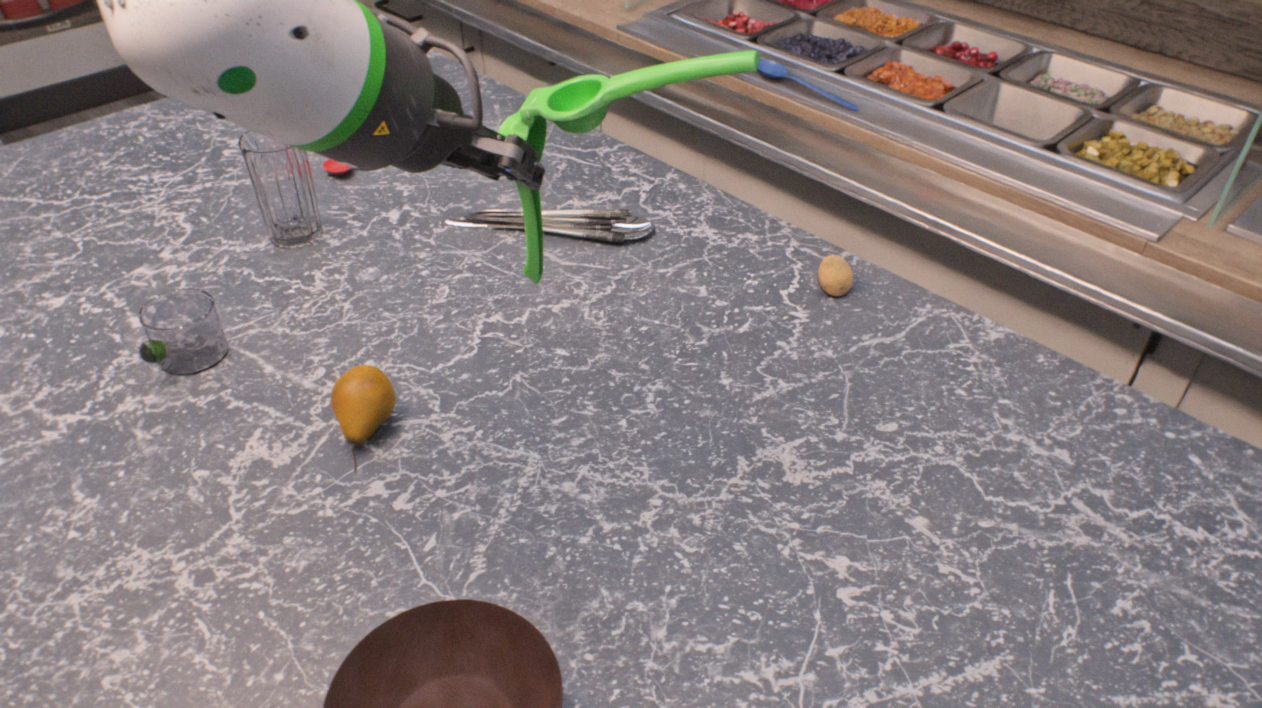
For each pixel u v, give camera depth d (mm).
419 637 780
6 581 852
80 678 780
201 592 845
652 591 852
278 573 861
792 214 1552
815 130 1431
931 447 996
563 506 926
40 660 792
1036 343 1132
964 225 1232
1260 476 973
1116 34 1628
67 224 1297
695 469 967
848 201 1457
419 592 847
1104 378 1085
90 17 3242
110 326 1130
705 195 1385
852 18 1719
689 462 974
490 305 1173
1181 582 870
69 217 1310
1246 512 935
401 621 772
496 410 1029
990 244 1175
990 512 929
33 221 1301
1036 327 1323
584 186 1399
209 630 815
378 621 824
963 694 780
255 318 1146
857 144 1389
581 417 1023
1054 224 1227
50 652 798
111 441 985
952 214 1252
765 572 870
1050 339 1316
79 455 970
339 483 945
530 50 1651
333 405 973
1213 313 1094
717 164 1623
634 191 1390
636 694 775
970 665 800
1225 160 1309
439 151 693
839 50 1618
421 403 1036
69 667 787
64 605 833
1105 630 829
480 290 1197
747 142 1386
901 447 996
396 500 929
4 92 3168
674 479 956
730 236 1302
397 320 1147
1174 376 1213
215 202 1347
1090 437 1012
